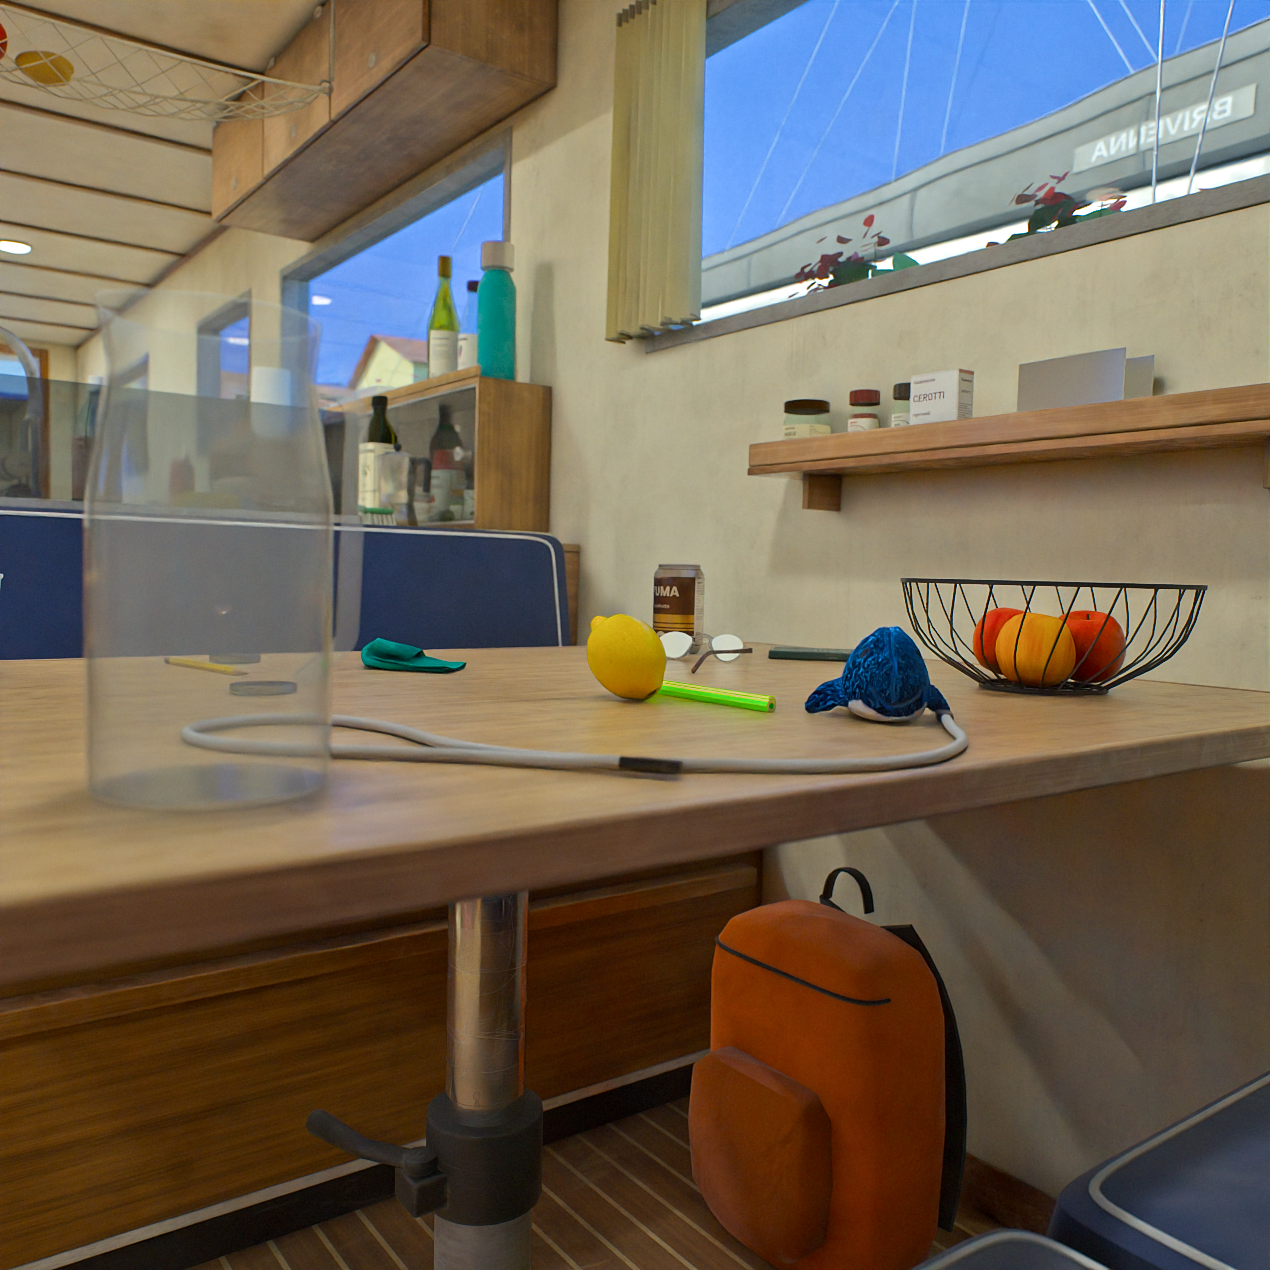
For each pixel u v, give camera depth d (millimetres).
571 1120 1585
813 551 1649
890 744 677
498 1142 891
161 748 598
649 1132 1603
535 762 564
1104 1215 606
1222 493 1165
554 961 1515
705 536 1851
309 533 1760
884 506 1537
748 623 1767
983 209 4486
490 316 2214
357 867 391
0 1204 1122
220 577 1667
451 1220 897
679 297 1837
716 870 1660
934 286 1463
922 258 4795
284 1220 1335
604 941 1565
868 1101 1189
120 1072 1184
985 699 949
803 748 653
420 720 733
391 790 501
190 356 4431
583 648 1457
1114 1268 587
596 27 2090
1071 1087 1316
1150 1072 1237
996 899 1397
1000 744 689
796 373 1672
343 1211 1381
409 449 2757
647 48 1909
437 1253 922
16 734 634
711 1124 1300
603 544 2094
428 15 2034
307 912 381
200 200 3792
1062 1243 614
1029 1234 580
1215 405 1065
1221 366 1164
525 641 1977
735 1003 1337
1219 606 1169
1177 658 1206
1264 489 1131
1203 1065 1189
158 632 1605
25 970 329
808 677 1116
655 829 472
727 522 1805
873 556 1554
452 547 1910
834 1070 1210
